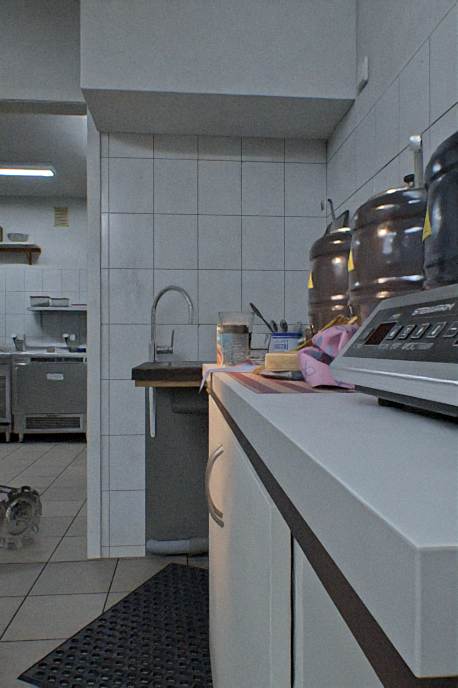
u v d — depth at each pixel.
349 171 2.087
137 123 2.231
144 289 2.341
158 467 2.347
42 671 1.496
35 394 4.995
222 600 0.964
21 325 5.695
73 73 2.318
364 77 1.884
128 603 1.889
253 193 2.382
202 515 2.363
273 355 0.809
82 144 4.239
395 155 1.639
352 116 2.050
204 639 1.664
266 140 2.387
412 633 0.144
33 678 1.464
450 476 0.217
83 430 5.113
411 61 1.525
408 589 0.146
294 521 0.347
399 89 1.609
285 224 2.395
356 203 2.005
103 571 2.185
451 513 0.169
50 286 5.722
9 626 1.758
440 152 0.695
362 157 1.938
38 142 4.197
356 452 0.265
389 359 0.379
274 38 1.986
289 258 2.396
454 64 1.285
